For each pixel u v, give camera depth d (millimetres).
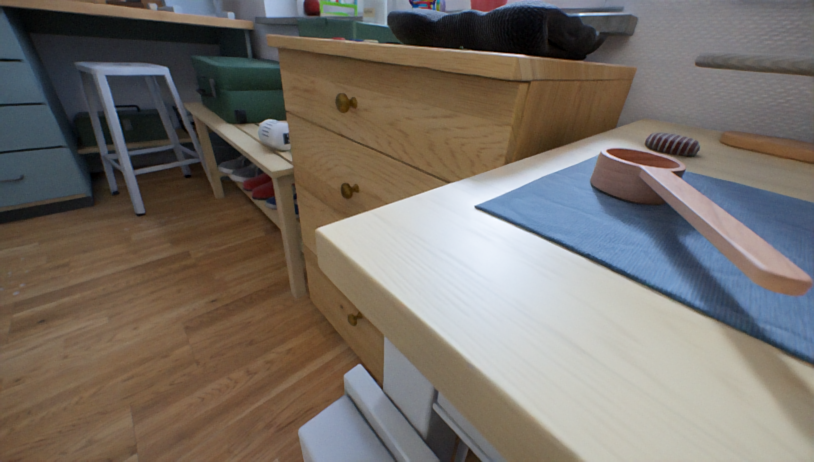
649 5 526
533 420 77
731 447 75
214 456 667
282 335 951
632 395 85
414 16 440
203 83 1341
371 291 121
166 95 1968
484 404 89
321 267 154
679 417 80
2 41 1135
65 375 794
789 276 96
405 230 152
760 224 189
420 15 440
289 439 707
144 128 1750
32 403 731
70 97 1694
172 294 1063
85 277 1101
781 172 303
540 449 77
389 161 489
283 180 882
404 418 196
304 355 897
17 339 871
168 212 1530
